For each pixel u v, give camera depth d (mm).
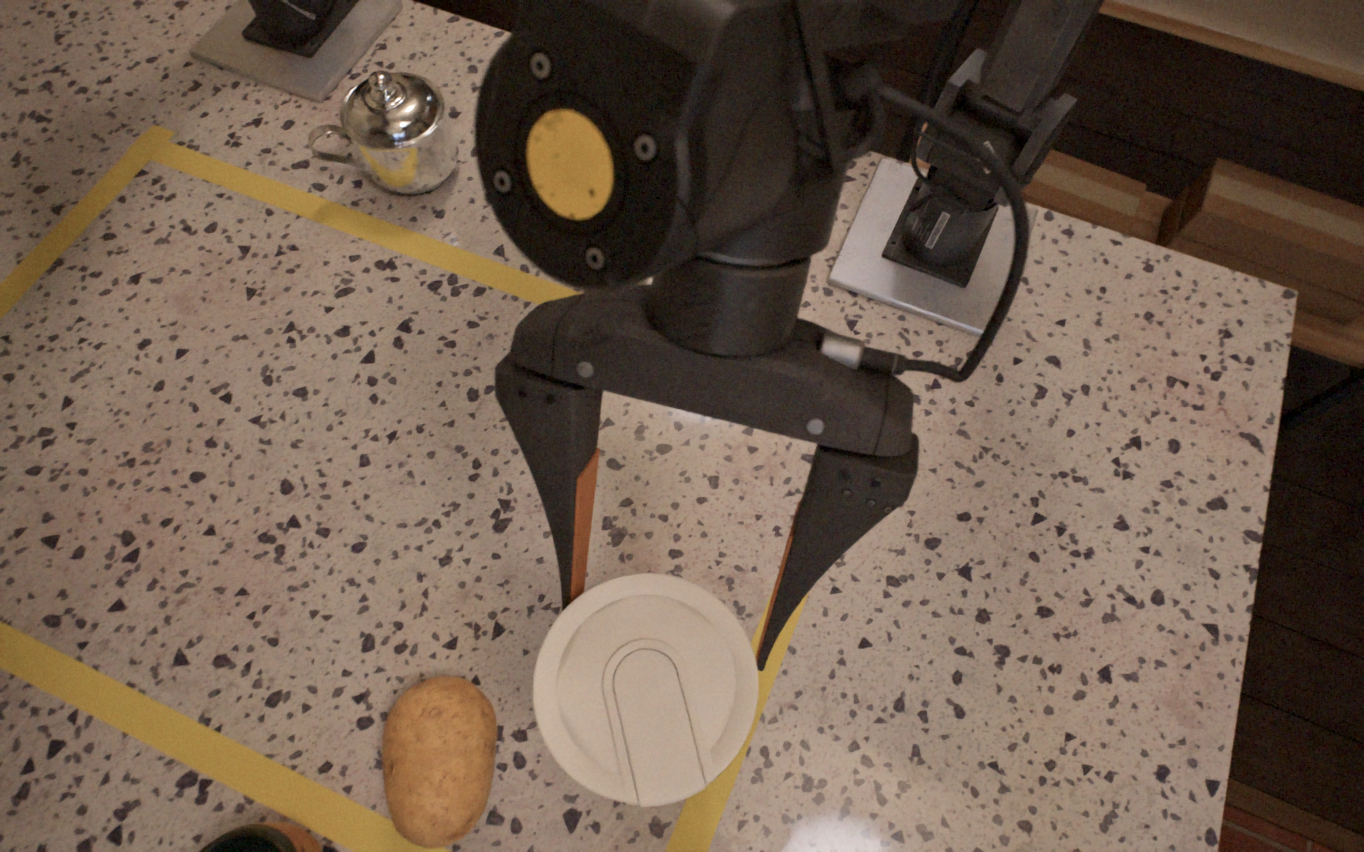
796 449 659
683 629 344
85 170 763
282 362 683
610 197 173
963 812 550
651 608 347
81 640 585
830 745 566
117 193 752
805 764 561
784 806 550
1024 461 659
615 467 649
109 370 676
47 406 661
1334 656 1420
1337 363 1667
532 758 559
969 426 671
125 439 651
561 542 338
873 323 711
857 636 598
